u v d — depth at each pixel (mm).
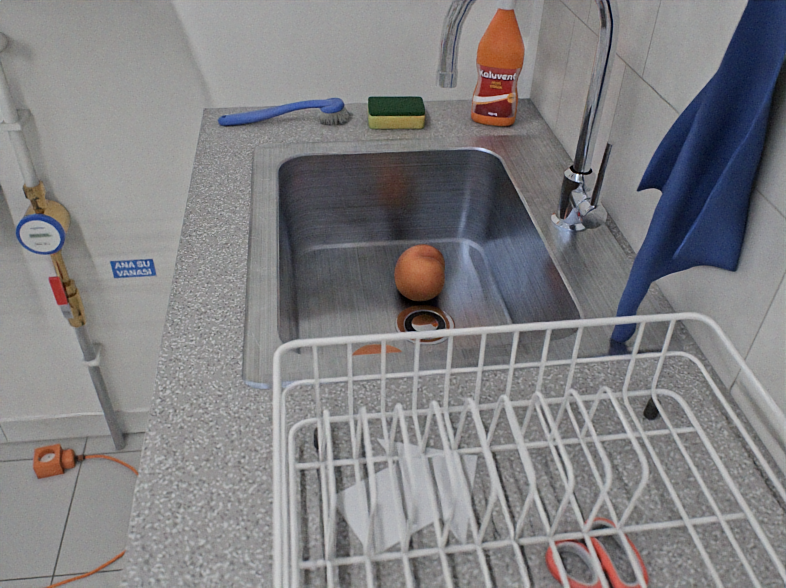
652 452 639
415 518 605
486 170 1154
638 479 644
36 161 1332
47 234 1328
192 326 792
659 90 836
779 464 657
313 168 1128
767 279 659
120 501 1658
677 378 747
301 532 593
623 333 779
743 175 633
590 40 1022
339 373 735
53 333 1595
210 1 1195
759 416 683
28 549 1552
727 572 572
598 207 883
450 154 1146
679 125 712
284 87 1308
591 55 1022
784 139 622
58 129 1299
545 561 578
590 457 633
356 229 1203
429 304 1099
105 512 1633
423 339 1034
